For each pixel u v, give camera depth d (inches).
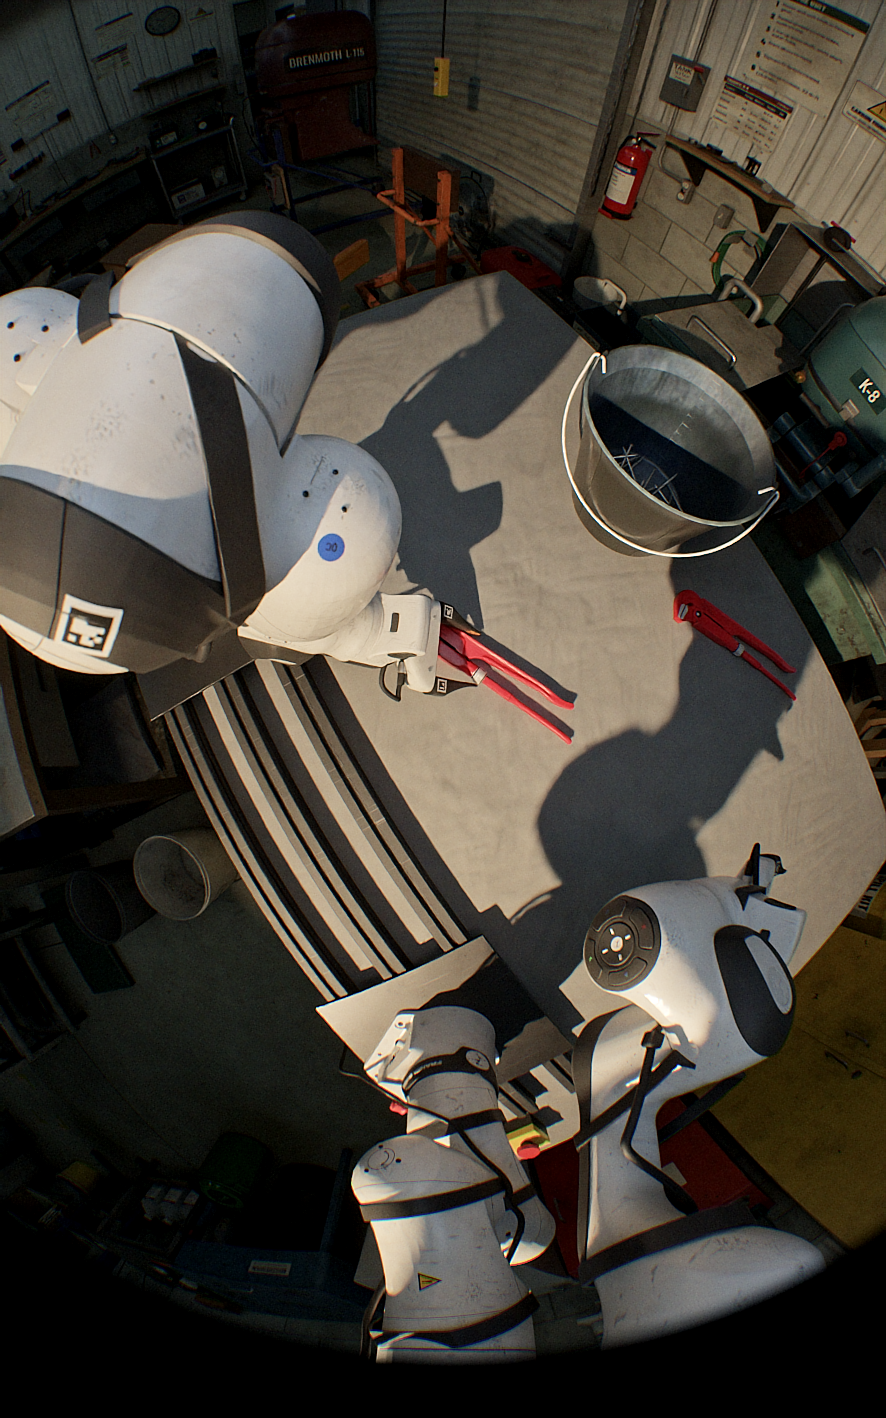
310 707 23.51
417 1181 4.76
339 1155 31.52
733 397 22.88
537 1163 24.67
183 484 4.61
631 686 26.09
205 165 92.99
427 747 24.46
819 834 22.93
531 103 53.56
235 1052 39.09
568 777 24.26
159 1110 29.30
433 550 28.14
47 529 3.32
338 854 22.19
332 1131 34.20
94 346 3.74
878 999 20.84
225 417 4.88
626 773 24.42
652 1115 5.47
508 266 80.29
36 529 3.25
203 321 4.42
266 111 55.02
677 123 38.64
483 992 18.32
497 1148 7.88
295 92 49.91
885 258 27.55
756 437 22.27
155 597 4.48
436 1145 6.52
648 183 52.76
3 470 3.32
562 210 70.36
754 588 28.68
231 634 23.96
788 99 21.24
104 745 47.53
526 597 27.51
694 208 49.30
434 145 84.89
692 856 22.75
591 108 46.10
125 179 69.05
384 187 101.58
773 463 21.00
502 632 26.76
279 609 8.49
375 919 20.54
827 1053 18.95
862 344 18.89
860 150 19.09
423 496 29.29
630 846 22.99
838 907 20.75
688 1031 6.11
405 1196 4.15
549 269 81.34
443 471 29.97
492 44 45.37
